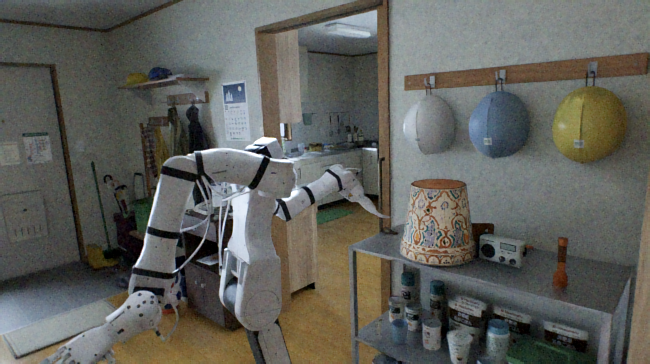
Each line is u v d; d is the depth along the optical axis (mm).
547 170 1588
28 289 3652
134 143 4237
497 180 1727
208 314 2895
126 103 4210
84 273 3977
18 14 3484
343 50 6509
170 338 2760
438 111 1746
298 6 2343
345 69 7053
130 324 957
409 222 1597
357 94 7248
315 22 2402
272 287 1353
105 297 3428
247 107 2823
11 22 3657
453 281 1950
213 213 2837
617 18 1363
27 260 3997
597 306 1177
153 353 2594
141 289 1010
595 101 1332
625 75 1361
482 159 1756
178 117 3391
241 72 2807
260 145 1363
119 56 4138
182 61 3315
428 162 1937
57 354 921
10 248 3887
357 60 7126
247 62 2744
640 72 1333
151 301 986
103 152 4341
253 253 1308
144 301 983
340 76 6977
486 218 1787
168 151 3744
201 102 3191
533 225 1657
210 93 3112
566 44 1475
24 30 3741
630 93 1372
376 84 6937
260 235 1353
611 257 1488
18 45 3720
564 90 1503
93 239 4354
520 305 1747
